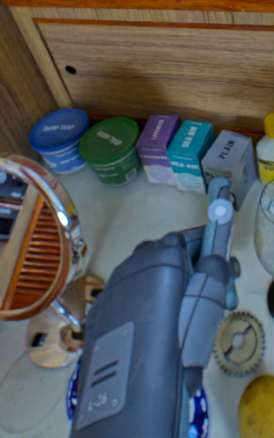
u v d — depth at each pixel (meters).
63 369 0.459
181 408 0.191
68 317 0.496
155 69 0.674
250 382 0.392
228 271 0.252
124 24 0.624
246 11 0.545
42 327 0.492
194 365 0.208
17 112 0.696
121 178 0.668
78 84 0.748
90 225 0.621
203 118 0.718
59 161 0.690
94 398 0.196
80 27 0.658
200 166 0.607
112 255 0.574
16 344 0.487
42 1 0.626
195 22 0.587
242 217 0.605
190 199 0.643
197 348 0.212
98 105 0.771
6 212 0.386
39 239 0.380
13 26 0.679
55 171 0.716
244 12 0.555
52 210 0.374
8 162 0.382
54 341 0.477
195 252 0.273
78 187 0.688
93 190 0.679
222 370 0.443
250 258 0.549
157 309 0.219
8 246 0.387
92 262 0.568
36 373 0.459
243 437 0.358
